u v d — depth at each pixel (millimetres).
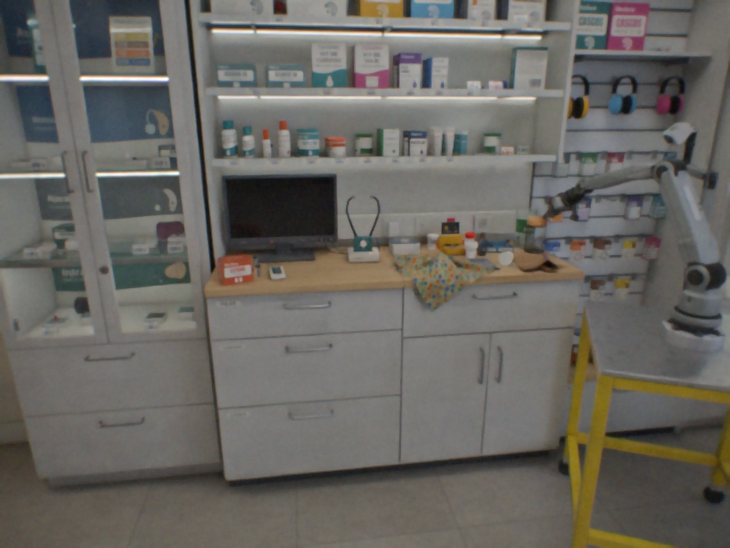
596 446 1511
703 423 2520
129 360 1928
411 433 2073
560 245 2465
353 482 2144
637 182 2422
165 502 2033
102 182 2094
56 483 2112
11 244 1887
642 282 2595
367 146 2106
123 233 2169
